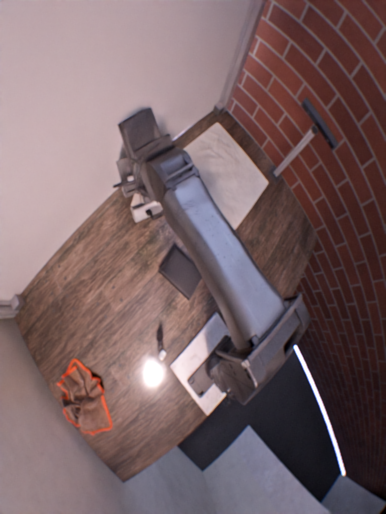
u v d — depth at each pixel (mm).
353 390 581
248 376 130
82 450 450
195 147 668
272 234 605
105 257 588
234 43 421
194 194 206
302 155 539
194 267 560
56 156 339
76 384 492
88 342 537
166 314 555
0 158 231
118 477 436
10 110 194
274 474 574
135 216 386
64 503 235
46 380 506
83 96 285
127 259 587
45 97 229
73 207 511
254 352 127
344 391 690
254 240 600
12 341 500
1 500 115
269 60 426
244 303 151
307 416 1072
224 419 1144
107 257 588
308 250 593
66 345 533
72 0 135
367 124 212
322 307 773
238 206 623
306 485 812
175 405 499
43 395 484
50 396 513
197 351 520
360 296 465
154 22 245
